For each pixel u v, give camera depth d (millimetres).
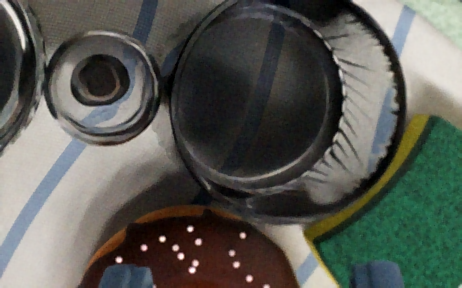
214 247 323
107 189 363
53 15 362
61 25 362
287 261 335
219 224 330
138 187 363
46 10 362
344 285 338
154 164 364
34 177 362
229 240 326
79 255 362
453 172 340
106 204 363
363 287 176
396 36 367
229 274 321
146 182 363
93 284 328
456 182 340
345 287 338
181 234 326
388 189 341
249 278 321
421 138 345
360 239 338
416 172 340
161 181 364
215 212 338
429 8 369
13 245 361
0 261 361
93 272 330
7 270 361
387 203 339
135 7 363
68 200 362
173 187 364
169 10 364
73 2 362
